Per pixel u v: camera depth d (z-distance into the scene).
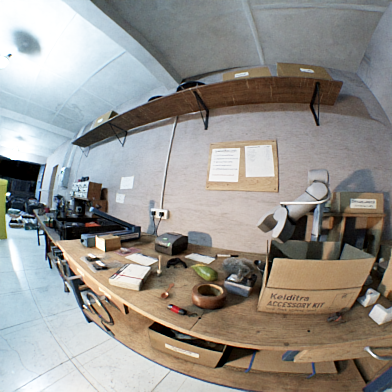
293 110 0.902
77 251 0.551
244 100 0.980
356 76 0.564
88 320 0.524
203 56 1.031
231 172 1.036
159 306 0.305
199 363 0.276
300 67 0.583
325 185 0.357
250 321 0.247
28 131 2.034
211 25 0.542
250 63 1.064
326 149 0.786
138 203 1.365
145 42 0.708
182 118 1.314
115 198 1.532
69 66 0.749
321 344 0.089
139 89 1.627
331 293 0.217
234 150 1.048
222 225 1.018
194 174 1.163
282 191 0.890
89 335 0.381
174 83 1.376
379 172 0.576
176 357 0.322
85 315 0.528
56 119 1.980
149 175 1.356
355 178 0.677
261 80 0.712
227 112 1.129
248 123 1.042
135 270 0.474
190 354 0.306
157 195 1.281
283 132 0.926
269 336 0.173
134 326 0.547
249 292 0.408
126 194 1.457
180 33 0.660
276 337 0.164
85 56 0.696
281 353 0.268
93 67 0.949
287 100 0.865
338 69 0.660
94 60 0.826
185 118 1.299
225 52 0.940
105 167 1.729
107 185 1.640
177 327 0.225
